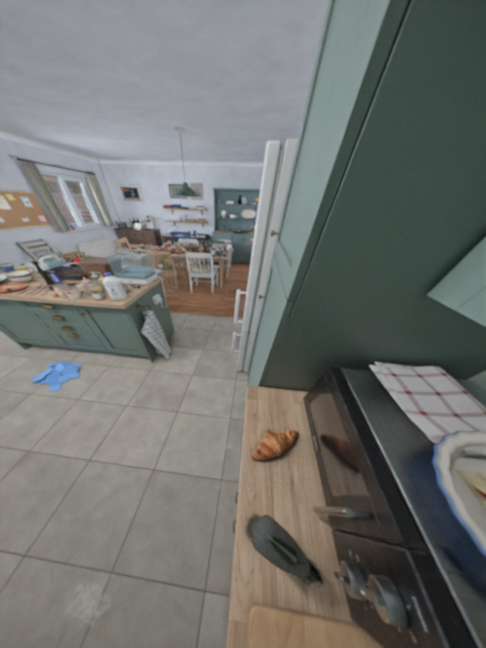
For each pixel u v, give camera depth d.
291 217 0.569
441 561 0.229
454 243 0.300
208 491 1.033
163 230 5.127
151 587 0.770
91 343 1.725
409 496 0.280
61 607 0.726
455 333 0.431
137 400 1.494
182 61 1.204
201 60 1.190
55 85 1.506
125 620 0.707
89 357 1.887
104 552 0.843
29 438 1.234
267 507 0.430
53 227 3.473
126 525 0.915
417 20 0.173
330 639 0.292
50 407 1.422
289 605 0.325
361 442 0.345
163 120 2.072
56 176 3.450
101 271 1.514
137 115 1.975
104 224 4.608
